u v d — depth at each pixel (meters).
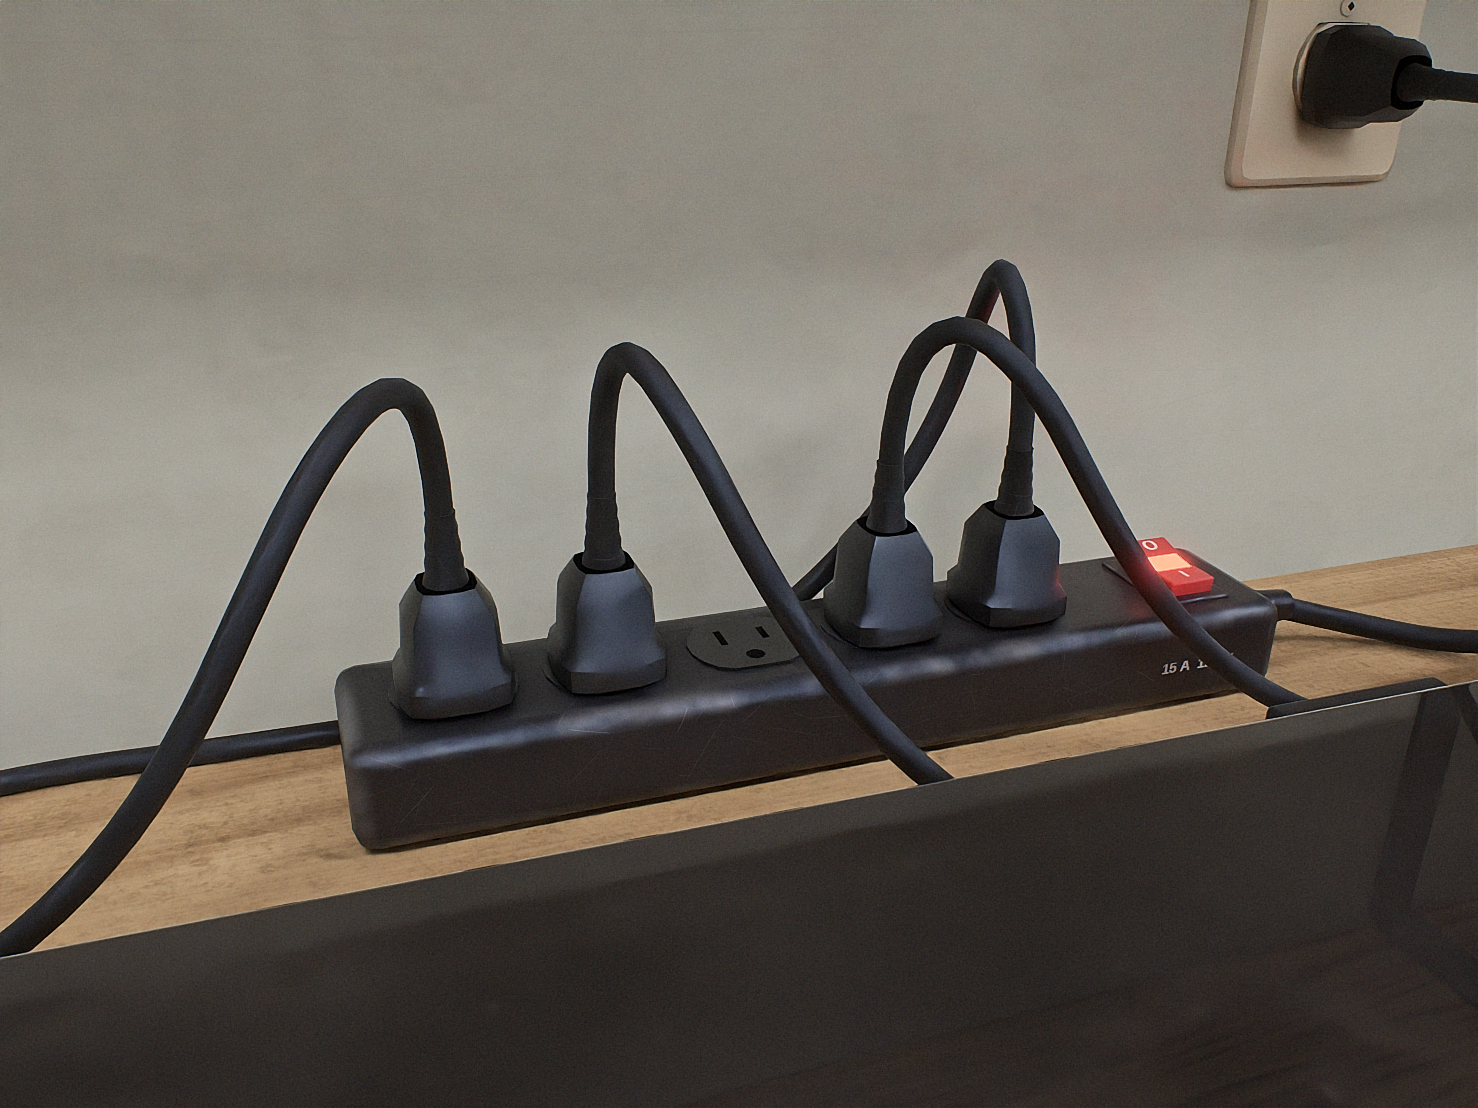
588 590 0.333
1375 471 0.515
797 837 0.338
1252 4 0.417
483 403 0.383
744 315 0.400
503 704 0.331
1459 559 0.511
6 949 0.261
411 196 0.354
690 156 0.376
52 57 0.315
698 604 0.434
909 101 0.392
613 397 0.316
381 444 0.378
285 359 0.360
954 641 0.372
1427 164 0.466
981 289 0.373
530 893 0.316
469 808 0.328
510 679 0.331
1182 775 0.367
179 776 0.263
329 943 0.299
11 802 0.348
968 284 0.422
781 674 0.353
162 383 0.351
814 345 0.412
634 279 0.384
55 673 0.371
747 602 0.440
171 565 0.371
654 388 0.291
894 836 0.339
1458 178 0.473
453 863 0.326
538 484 0.399
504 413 0.387
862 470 0.436
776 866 0.327
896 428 0.351
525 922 0.306
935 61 0.390
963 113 0.399
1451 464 0.528
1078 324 0.442
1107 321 0.446
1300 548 0.517
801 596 0.401
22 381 0.340
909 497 0.446
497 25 0.345
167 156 0.331
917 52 0.387
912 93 0.391
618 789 0.341
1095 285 0.439
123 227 0.334
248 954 0.295
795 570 0.442
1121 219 0.432
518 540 0.404
